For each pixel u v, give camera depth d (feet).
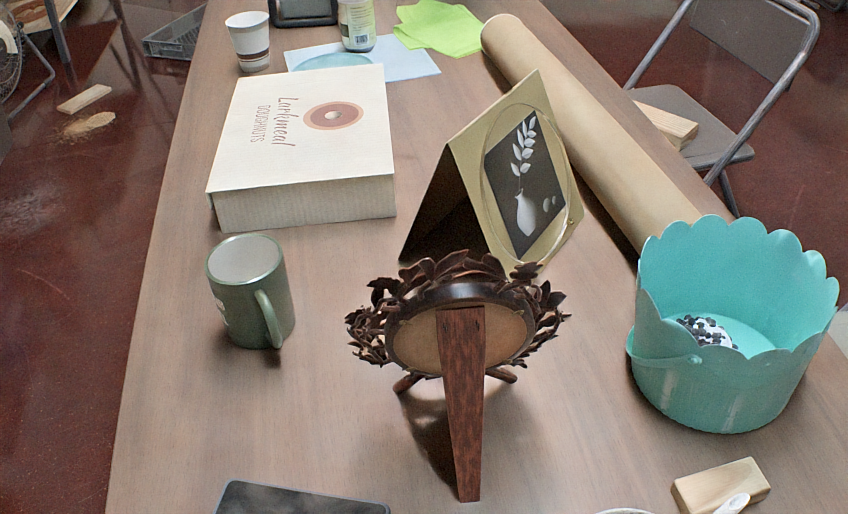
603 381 2.258
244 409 2.237
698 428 2.074
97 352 5.849
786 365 1.846
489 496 1.956
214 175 2.915
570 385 2.253
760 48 4.951
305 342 2.459
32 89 10.419
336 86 3.506
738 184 7.348
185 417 2.217
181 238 2.965
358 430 2.157
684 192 3.052
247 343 2.410
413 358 1.995
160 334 2.518
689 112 5.602
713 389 1.929
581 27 10.888
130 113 9.383
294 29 4.781
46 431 5.183
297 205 2.919
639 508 1.892
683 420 2.089
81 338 5.990
